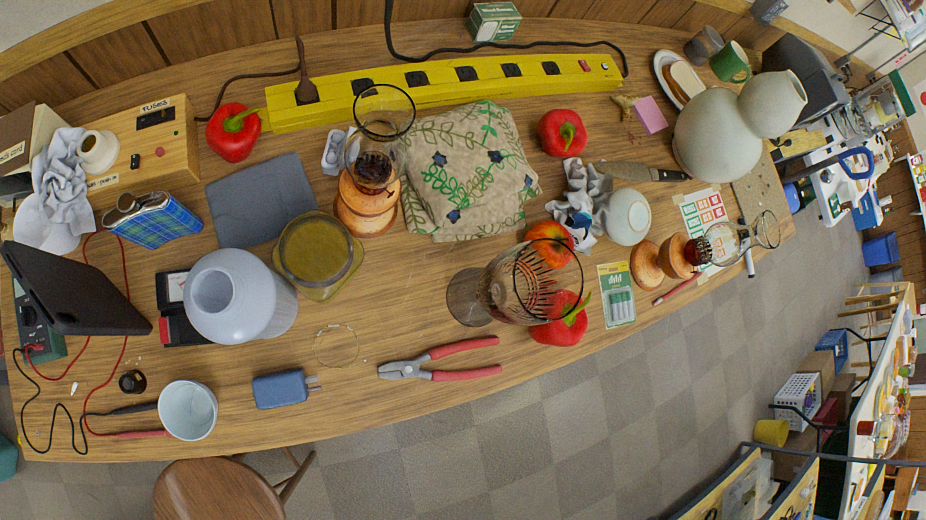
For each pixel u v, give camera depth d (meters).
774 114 0.349
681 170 0.589
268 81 0.573
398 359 0.479
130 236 0.417
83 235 0.492
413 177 0.494
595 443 1.272
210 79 0.570
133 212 0.374
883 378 0.640
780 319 1.460
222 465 0.664
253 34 0.570
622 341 1.390
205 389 0.398
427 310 0.497
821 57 0.522
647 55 0.663
